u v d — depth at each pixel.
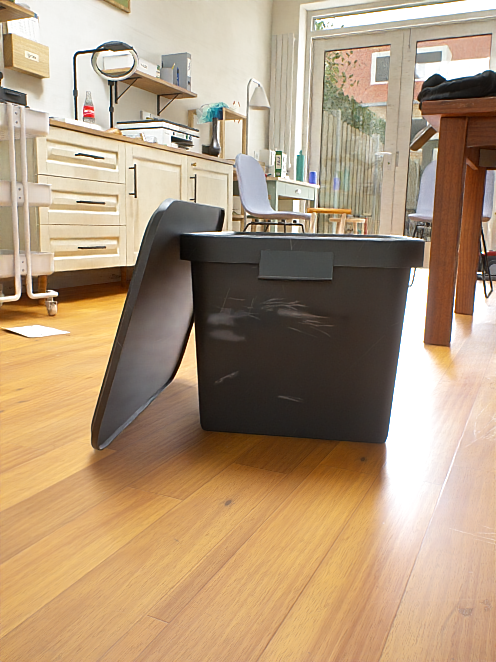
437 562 0.686
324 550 0.706
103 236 2.913
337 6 5.427
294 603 0.606
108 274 3.736
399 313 0.999
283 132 5.586
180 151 3.442
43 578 0.638
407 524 0.773
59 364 1.589
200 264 1.025
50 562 0.668
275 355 1.039
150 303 1.014
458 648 0.546
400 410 1.256
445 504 0.831
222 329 1.043
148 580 0.639
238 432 1.086
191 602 0.604
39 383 1.400
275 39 5.485
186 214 1.051
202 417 1.094
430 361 1.728
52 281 3.305
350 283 0.990
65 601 0.601
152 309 1.042
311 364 1.033
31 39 2.988
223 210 1.354
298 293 1.007
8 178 2.567
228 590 0.625
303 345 1.027
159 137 3.455
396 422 1.178
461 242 2.651
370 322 1.001
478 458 1.002
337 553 0.700
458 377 1.548
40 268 2.317
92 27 3.412
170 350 1.331
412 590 0.632
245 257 0.988
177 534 0.735
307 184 5.232
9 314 2.405
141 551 0.695
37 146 2.479
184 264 1.173
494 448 1.050
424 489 0.878
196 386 1.405
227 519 0.775
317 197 5.856
